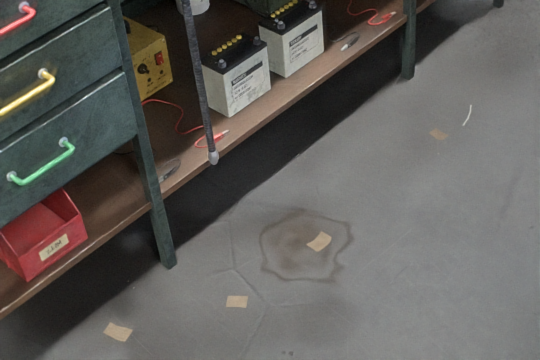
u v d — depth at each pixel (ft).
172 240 6.480
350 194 6.689
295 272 6.156
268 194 6.762
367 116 7.363
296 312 5.892
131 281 6.212
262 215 6.599
